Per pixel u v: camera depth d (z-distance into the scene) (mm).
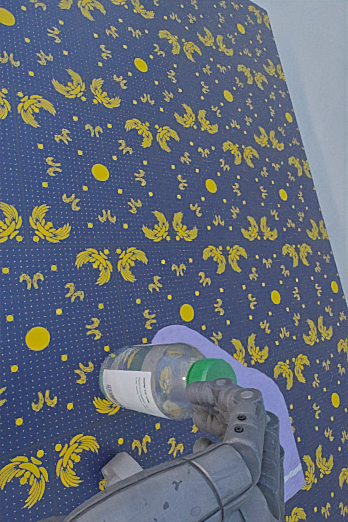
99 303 349
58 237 341
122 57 457
